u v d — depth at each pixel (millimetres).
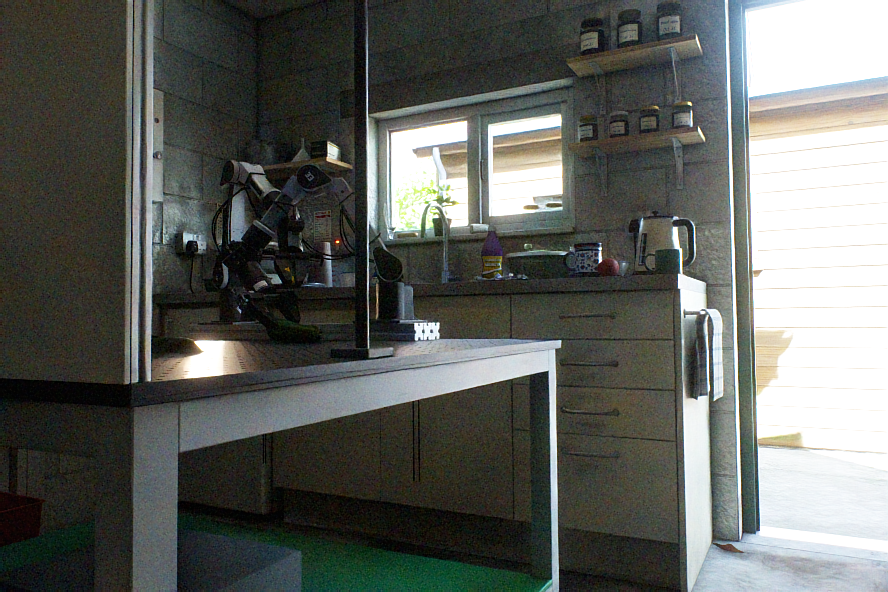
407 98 3061
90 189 549
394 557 1580
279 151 3232
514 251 2793
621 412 1991
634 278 1945
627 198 2581
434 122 3129
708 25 2465
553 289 2059
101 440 557
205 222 3163
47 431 590
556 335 2091
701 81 2467
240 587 1122
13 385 597
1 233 603
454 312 2261
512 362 1271
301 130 3346
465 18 2933
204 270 3150
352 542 2404
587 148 2520
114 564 545
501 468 2164
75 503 2567
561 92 2833
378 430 2389
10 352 592
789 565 2139
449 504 2248
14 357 589
